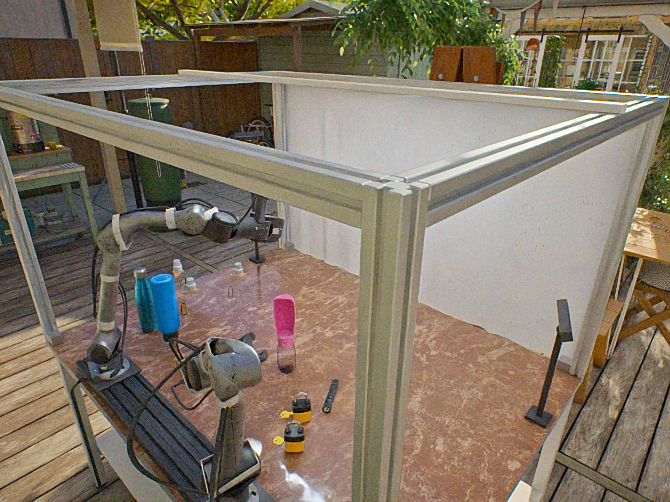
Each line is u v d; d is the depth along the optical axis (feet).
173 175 14.452
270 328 5.531
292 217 7.508
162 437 3.811
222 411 2.367
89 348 4.230
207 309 5.912
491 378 4.739
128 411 4.106
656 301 9.882
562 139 1.914
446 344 5.274
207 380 2.921
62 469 6.586
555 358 3.913
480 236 5.216
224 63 22.888
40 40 16.938
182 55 21.165
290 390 4.538
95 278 4.157
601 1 12.486
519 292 5.101
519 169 1.690
